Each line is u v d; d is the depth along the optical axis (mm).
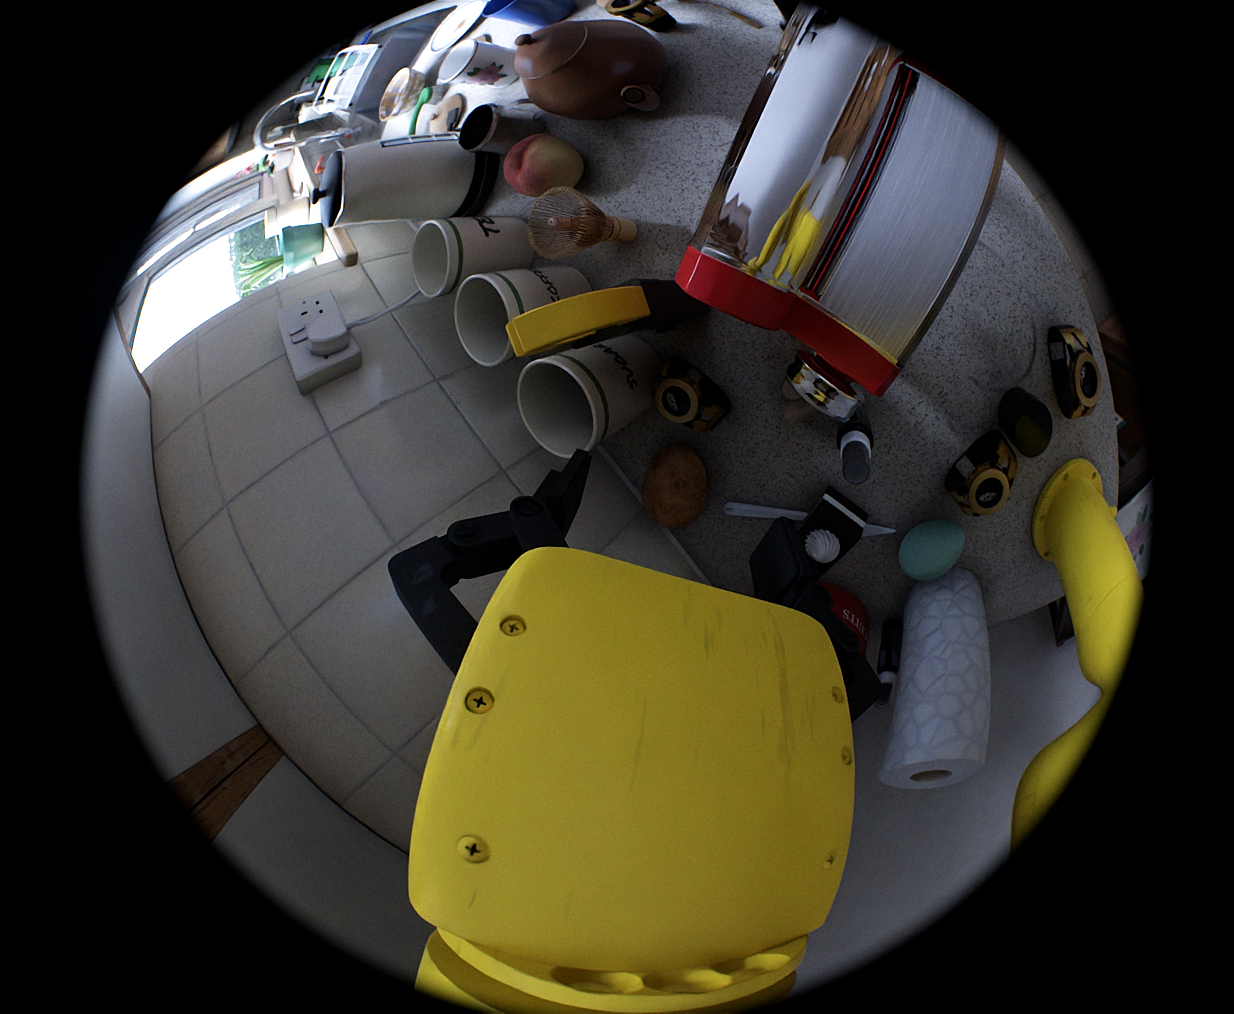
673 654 65
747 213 86
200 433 155
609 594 76
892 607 313
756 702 57
